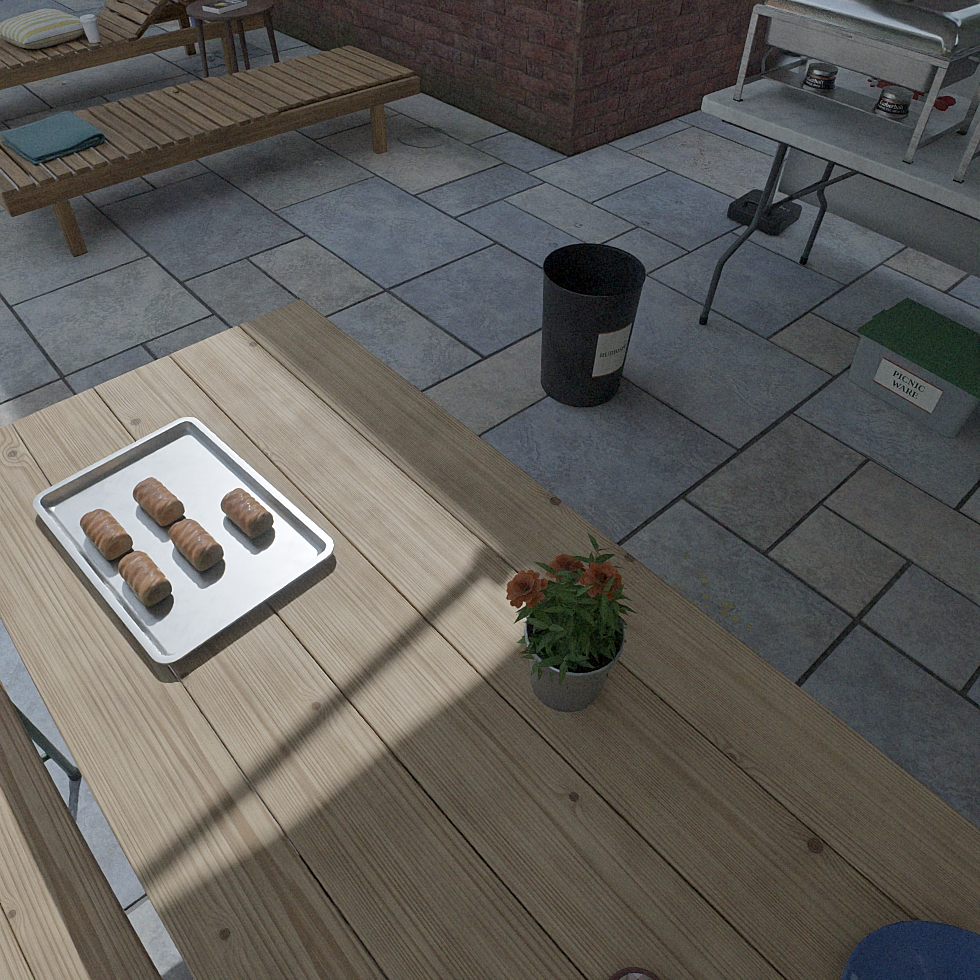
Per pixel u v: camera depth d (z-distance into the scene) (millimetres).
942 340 2370
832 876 761
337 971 697
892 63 1920
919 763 1621
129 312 2758
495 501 1115
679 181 3585
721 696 903
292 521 1074
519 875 761
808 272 3032
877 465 2265
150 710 877
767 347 2669
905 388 2384
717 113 2272
